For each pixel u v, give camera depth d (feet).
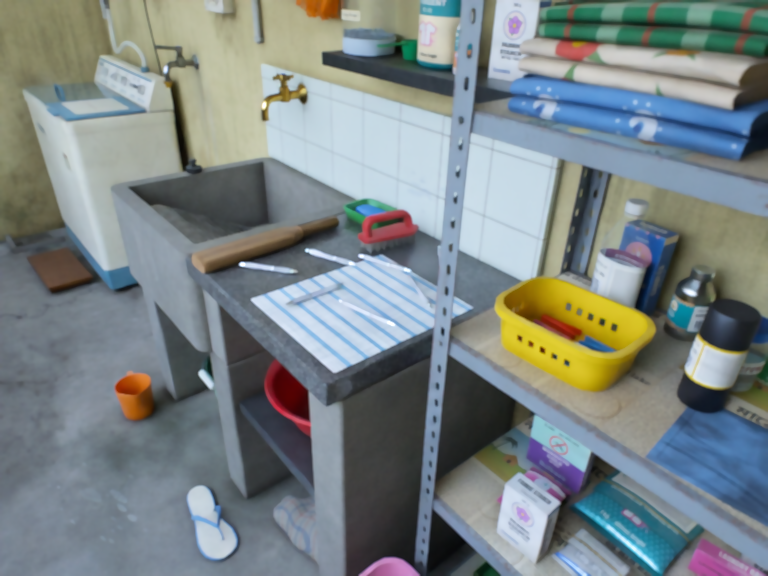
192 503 5.332
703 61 1.723
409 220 4.429
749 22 1.657
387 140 4.692
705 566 3.138
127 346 7.535
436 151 4.276
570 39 2.091
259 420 4.641
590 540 3.293
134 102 8.235
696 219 2.998
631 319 2.792
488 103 2.472
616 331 2.869
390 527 4.047
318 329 3.398
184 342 6.339
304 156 5.825
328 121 5.285
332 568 4.050
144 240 4.993
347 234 4.622
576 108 2.109
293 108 5.702
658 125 1.912
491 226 4.069
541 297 3.092
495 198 3.957
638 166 1.868
